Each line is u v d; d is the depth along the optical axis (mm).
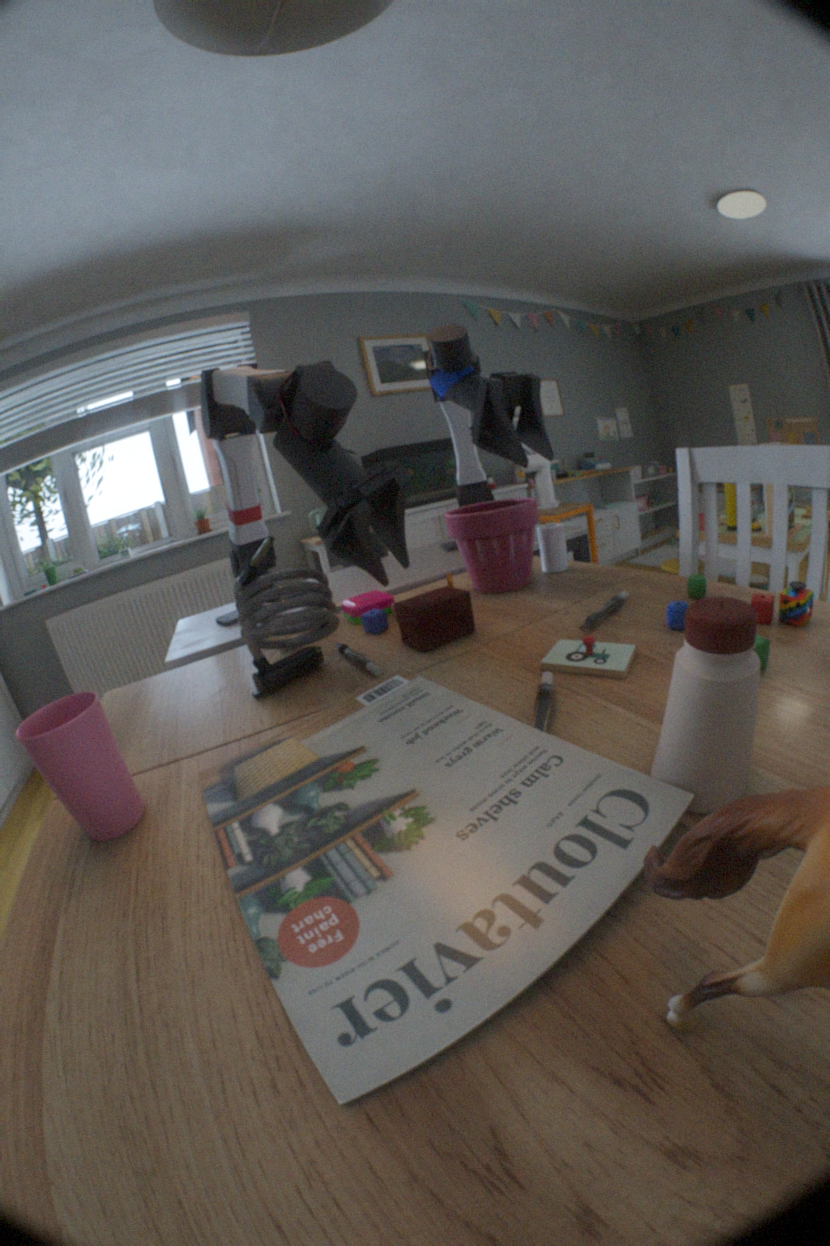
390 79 607
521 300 2784
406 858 193
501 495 2493
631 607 452
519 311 2799
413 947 142
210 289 1878
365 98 698
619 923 131
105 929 162
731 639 149
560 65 469
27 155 407
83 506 2074
